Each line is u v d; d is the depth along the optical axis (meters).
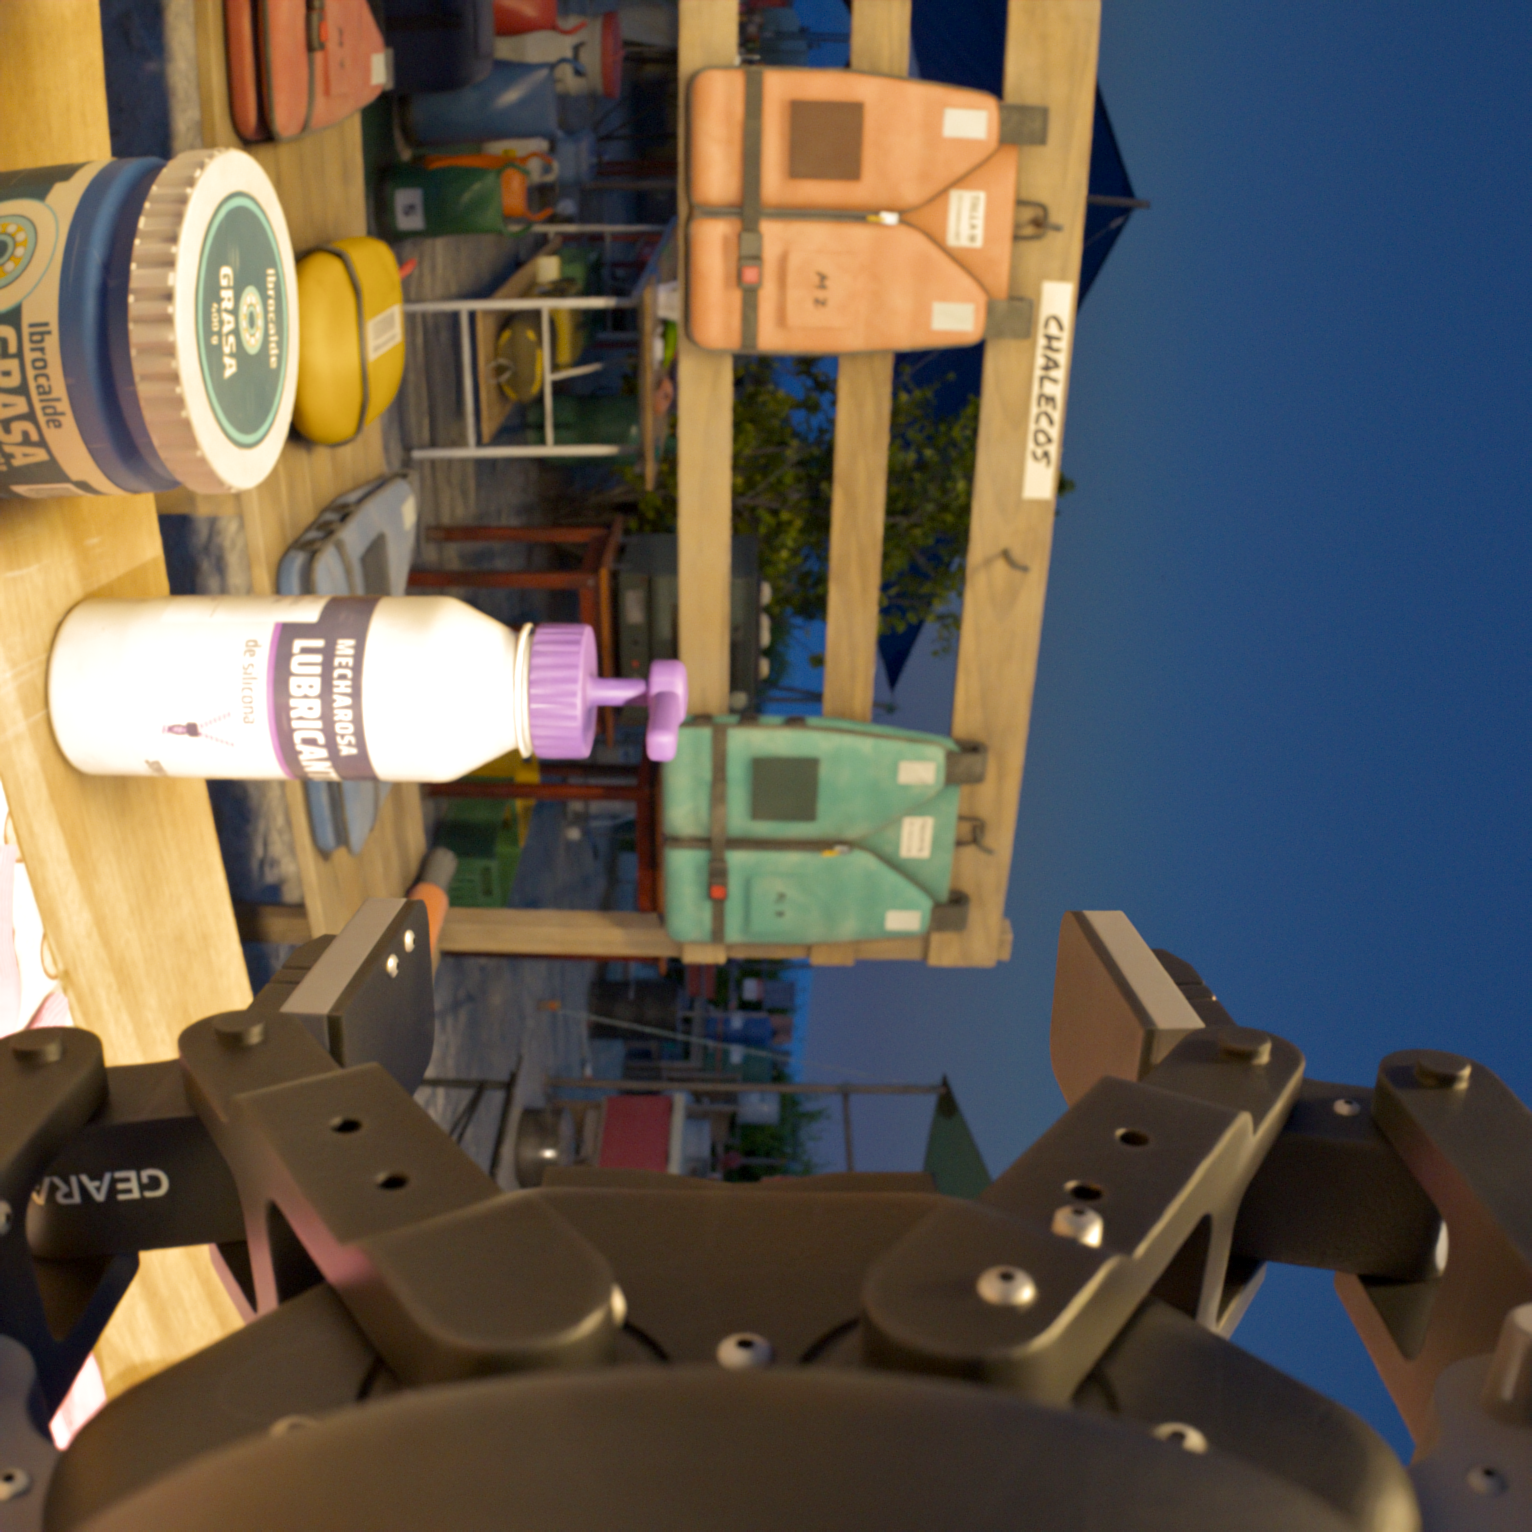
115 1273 0.116
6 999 0.382
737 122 1.742
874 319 1.881
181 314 0.325
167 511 1.524
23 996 0.402
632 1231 0.095
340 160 1.720
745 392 7.349
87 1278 0.113
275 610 0.431
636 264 5.330
